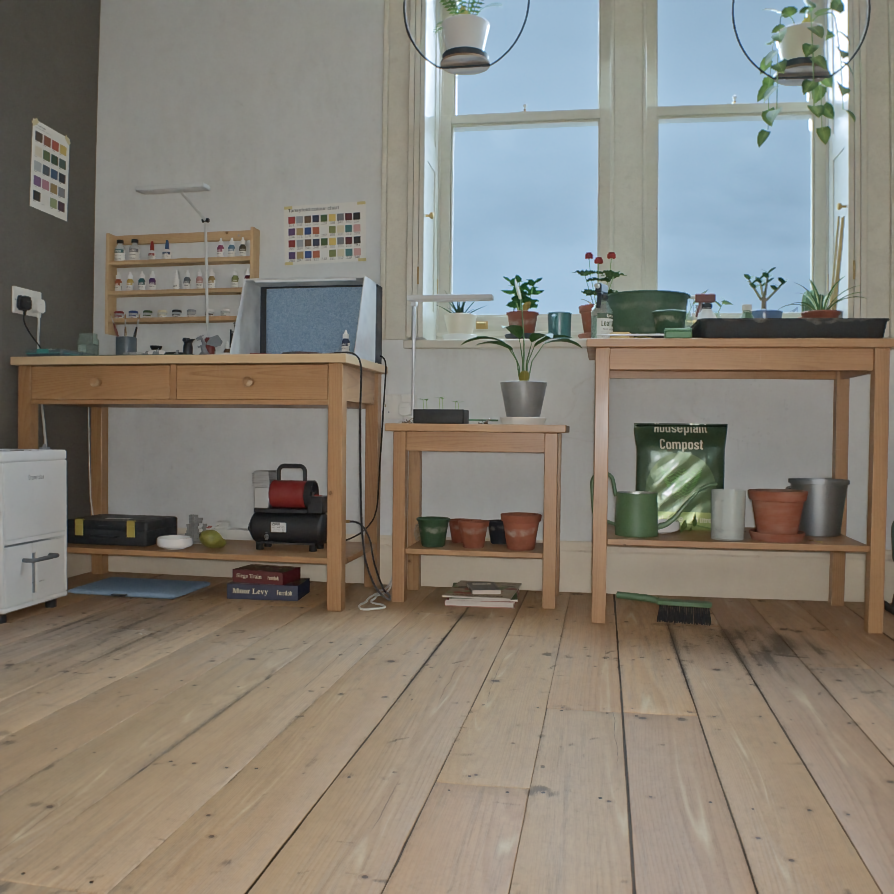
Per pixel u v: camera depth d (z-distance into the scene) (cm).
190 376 264.7
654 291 258.6
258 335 295.7
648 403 289.2
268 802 124.1
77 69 307.6
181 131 315.5
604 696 177.2
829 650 215.0
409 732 154.8
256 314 293.6
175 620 242.4
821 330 233.5
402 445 272.0
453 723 159.8
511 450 267.3
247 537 303.1
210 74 313.1
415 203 296.5
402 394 302.6
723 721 161.4
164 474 319.4
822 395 279.6
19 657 199.3
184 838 112.1
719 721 161.4
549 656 209.0
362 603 268.3
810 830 115.7
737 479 284.8
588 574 291.8
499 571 296.9
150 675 187.5
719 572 284.5
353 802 124.7
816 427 280.2
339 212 305.6
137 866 104.7
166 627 234.1
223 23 311.9
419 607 266.1
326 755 143.0
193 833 113.7
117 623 237.1
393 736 152.6
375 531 298.4
